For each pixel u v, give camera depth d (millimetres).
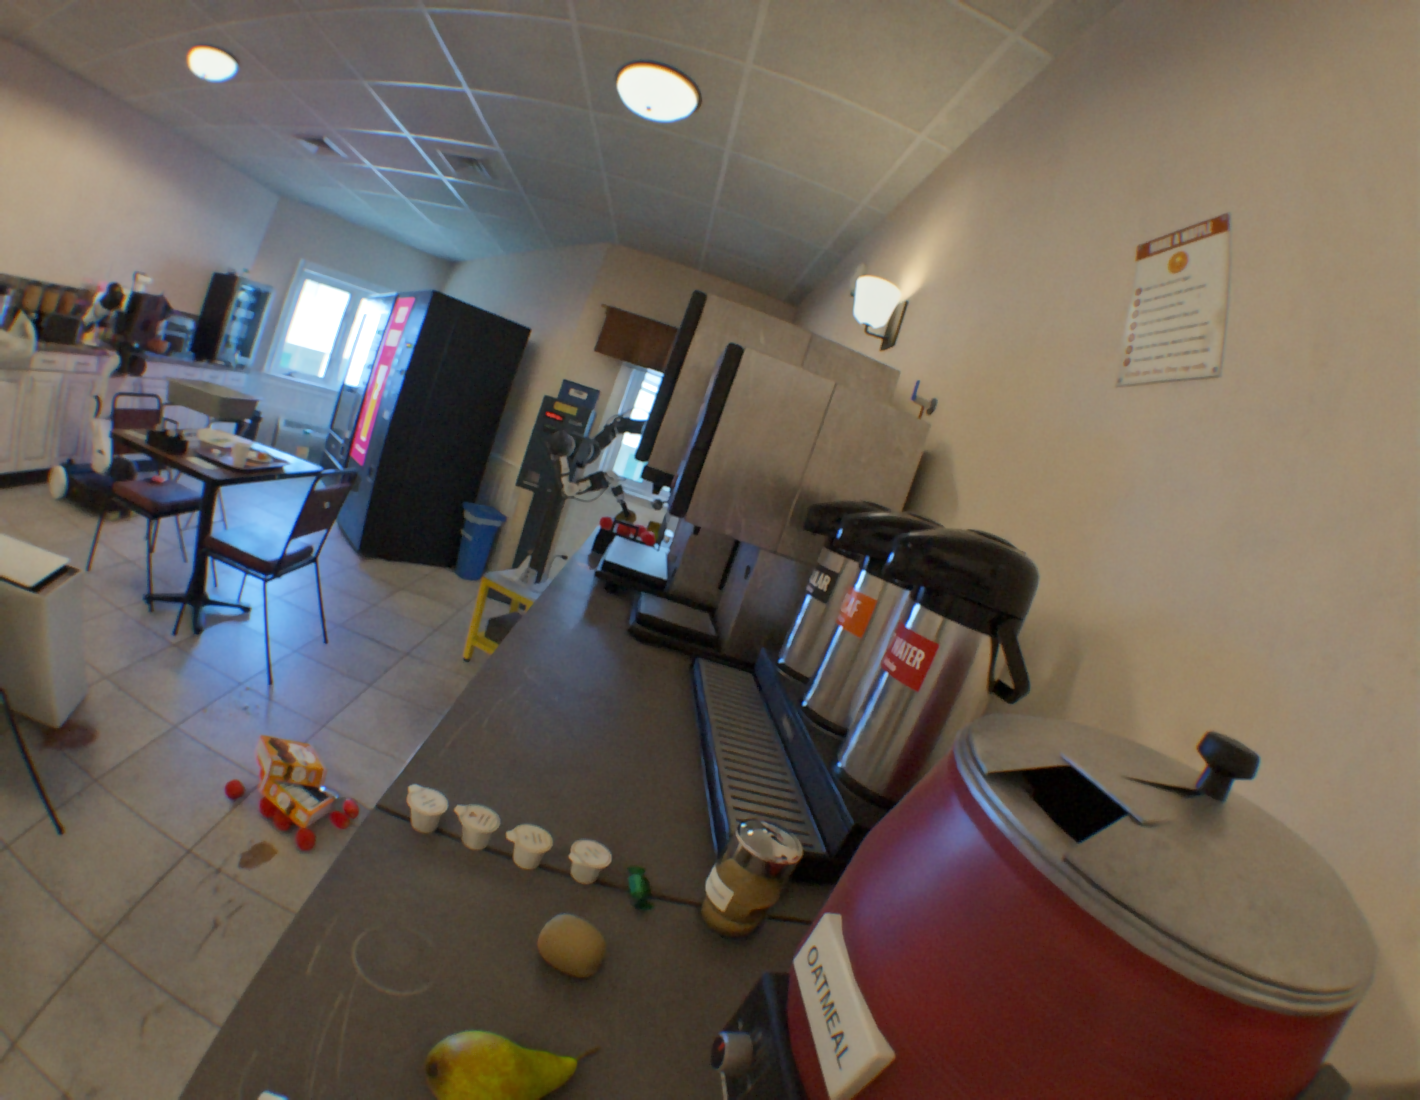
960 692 541
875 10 972
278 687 1770
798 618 953
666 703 891
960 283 1225
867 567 749
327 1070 179
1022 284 931
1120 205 643
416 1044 228
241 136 2393
